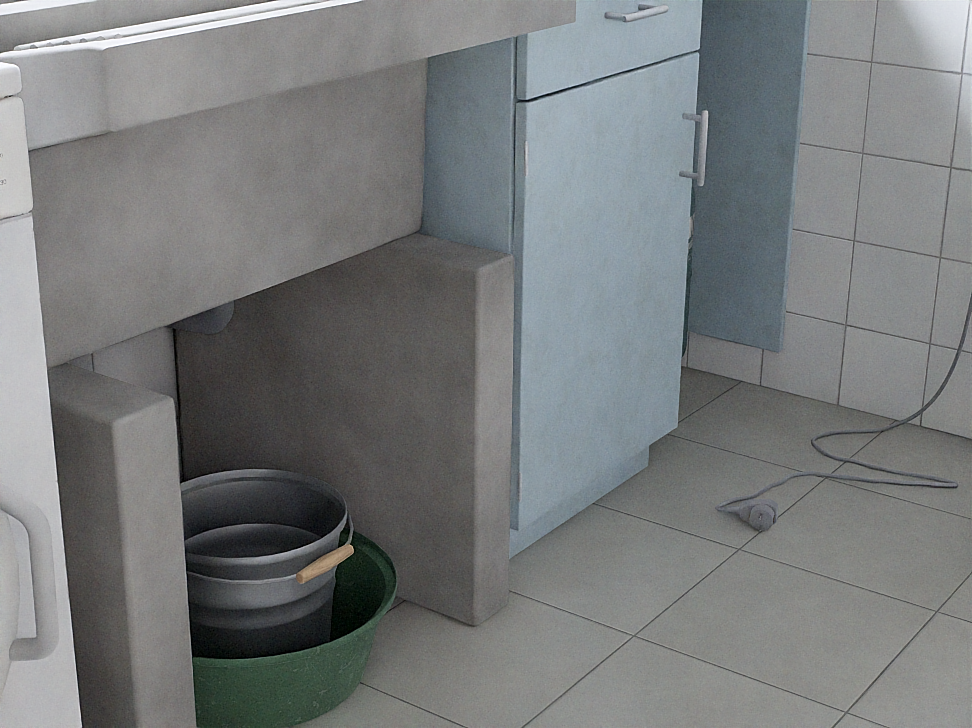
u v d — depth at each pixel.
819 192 2.739
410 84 1.977
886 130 2.636
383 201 1.990
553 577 2.247
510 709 1.941
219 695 1.845
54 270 1.580
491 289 1.965
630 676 2.013
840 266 2.757
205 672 1.824
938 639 2.105
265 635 1.881
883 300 2.729
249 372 2.225
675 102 2.290
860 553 2.325
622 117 2.177
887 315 2.733
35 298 1.357
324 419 2.166
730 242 2.847
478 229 2.077
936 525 2.412
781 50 2.681
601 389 2.299
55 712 1.485
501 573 2.138
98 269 1.628
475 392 1.994
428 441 2.065
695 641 2.093
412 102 1.989
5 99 1.287
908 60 2.580
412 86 1.981
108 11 1.555
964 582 2.249
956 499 2.495
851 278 2.752
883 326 2.743
